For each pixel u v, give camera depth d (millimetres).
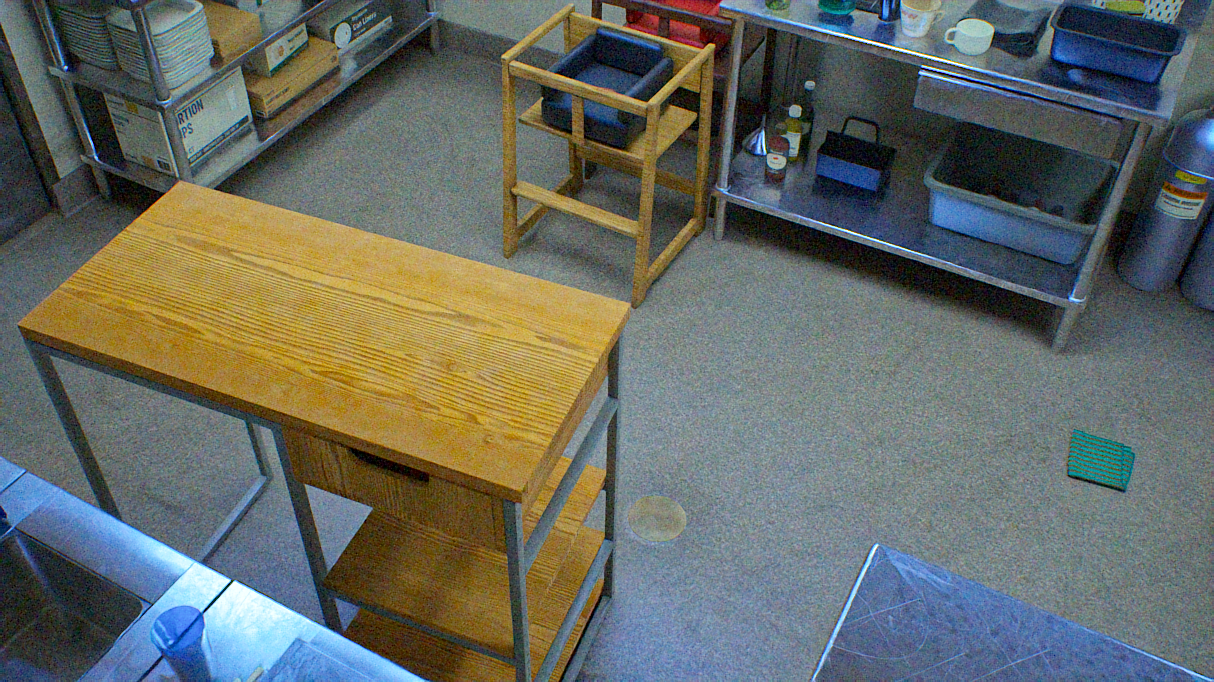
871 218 3637
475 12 4651
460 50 4805
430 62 4767
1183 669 719
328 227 2362
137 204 4063
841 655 727
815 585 2904
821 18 3235
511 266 3813
